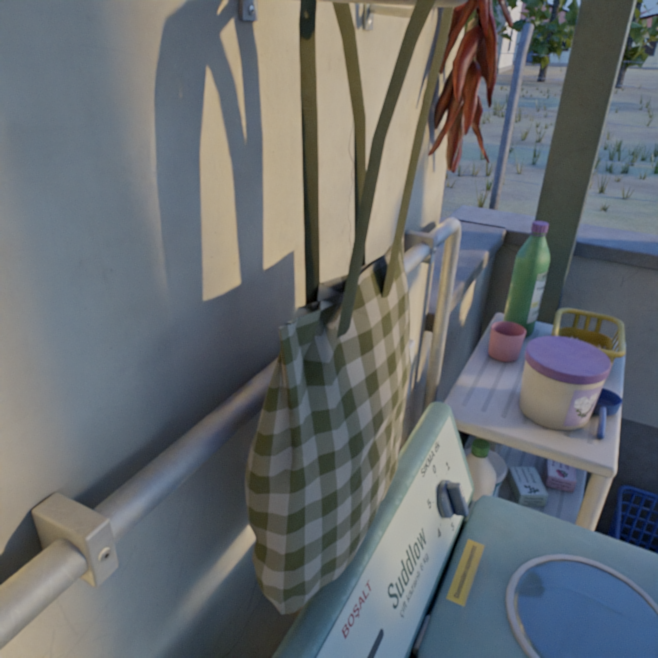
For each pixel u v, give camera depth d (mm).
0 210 256
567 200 1281
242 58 383
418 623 617
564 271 1348
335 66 500
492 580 675
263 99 416
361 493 459
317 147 357
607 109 1177
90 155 292
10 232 263
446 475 732
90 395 333
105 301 325
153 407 388
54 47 260
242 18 369
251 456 385
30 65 252
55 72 264
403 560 605
